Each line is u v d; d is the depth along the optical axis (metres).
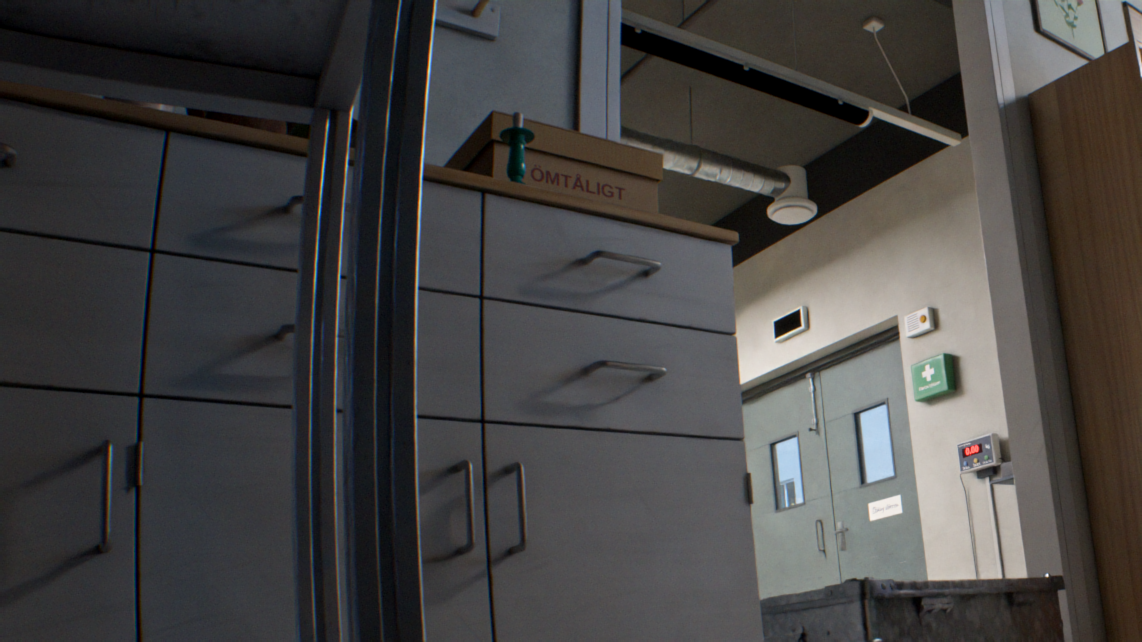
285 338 0.974
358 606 0.516
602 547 1.236
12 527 0.727
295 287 0.992
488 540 1.122
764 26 5.244
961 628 1.978
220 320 0.919
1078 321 2.911
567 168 1.494
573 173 1.501
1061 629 2.381
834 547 6.756
